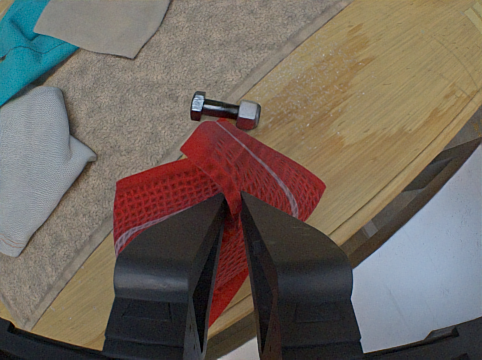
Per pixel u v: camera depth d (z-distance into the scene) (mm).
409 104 254
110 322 63
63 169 225
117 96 259
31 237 249
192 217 104
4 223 243
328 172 250
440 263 275
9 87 229
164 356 58
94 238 246
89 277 248
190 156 129
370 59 260
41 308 241
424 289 273
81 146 237
